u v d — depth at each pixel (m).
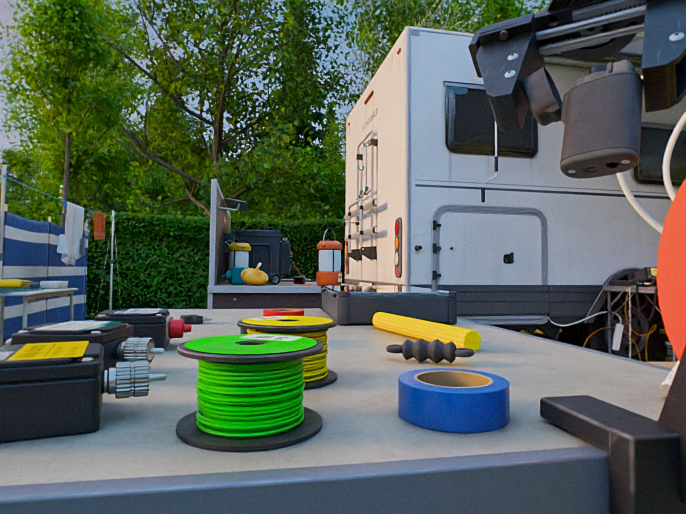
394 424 0.240
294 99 10.937
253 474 0.178
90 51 6.925
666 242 0.212
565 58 3.851
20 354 0.225
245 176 10.705
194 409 0.261
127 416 0.247
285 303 1.539
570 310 3.765
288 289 1.527
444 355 0.390
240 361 0.202
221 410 0.212
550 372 0.365
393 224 3.866
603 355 0.440
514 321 3.682
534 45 0.303
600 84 0.235
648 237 3.954
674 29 0.235
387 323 0.595
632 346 3.983
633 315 3.987
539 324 3.938
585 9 0.292
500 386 0.240
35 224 4.586
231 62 10.016
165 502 0.166
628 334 3.946
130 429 0.227
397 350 0.402
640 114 0.224
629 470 0.187
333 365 0.386
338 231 7.450
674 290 0.208
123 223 6.801
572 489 0.196
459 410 0.227
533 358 0.423
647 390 0.310
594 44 0.303
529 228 3.732
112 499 0.162
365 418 0.249
